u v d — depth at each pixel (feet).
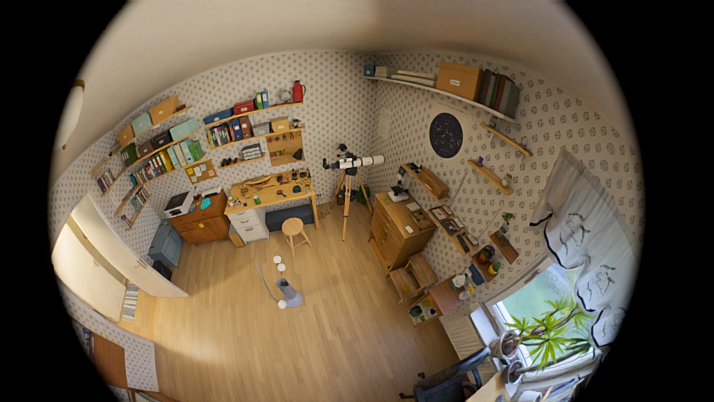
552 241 1.509
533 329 1.506
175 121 4.316
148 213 5.477
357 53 5.351
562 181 1.248
